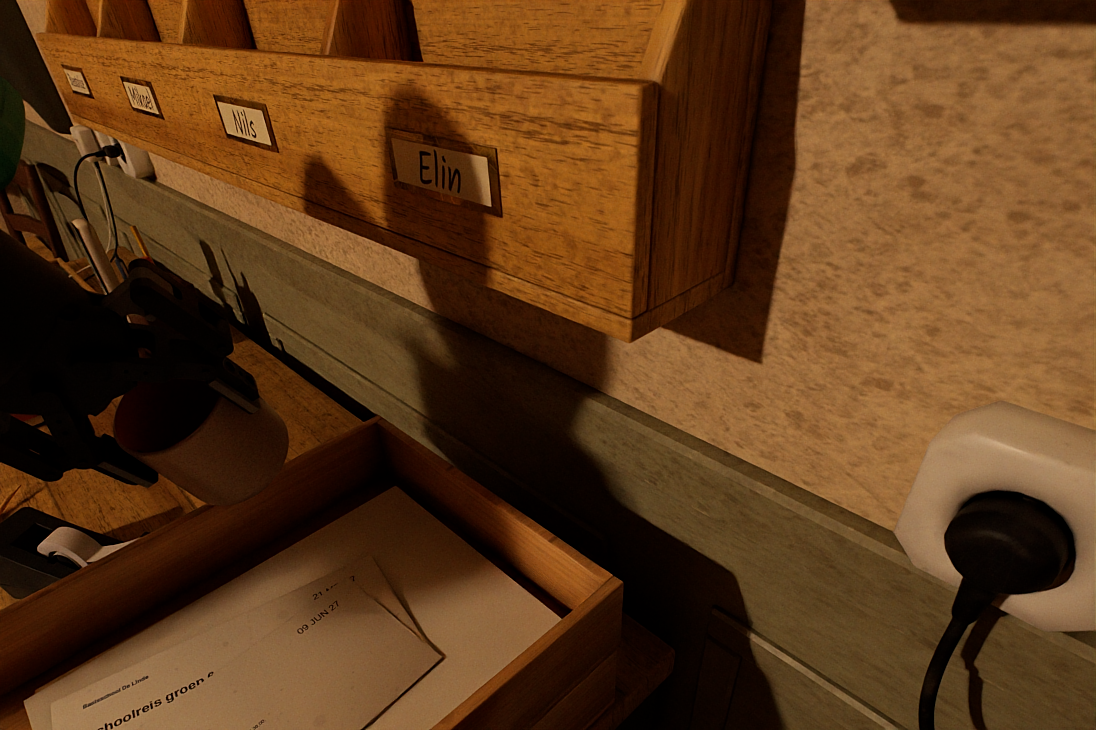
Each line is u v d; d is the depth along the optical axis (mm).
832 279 299
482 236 341
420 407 695
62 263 1219
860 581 347
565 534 578
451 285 541
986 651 310
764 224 311
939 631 324
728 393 376
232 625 431
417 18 406
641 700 482
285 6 510
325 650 410
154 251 1252
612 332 302
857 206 276
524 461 585
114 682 402
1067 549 245
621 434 440
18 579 553
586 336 445
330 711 377
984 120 231
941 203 253
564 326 457
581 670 396
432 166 342
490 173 312
